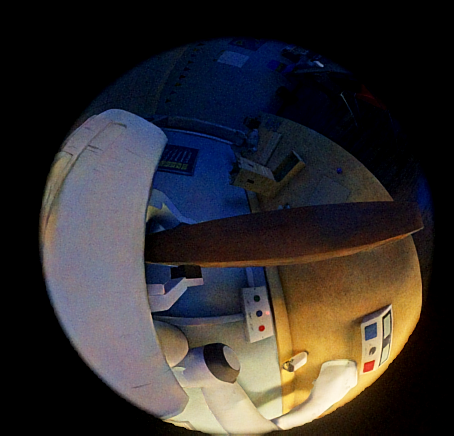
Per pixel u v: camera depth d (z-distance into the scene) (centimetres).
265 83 111.5
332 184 31.8
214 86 115.2
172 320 27.0
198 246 5.6
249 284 44.1
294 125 46.0
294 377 24.6
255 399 16.2
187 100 132.8
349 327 18.7
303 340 31.4
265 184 53.2
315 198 38.4
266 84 113.7
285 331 37.9
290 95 117.3
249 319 35.0
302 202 44.7
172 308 30.4
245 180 50.5
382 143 31.7
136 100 57.3
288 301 44.1
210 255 5.2
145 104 87.2
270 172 54.0
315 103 93.3
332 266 30.6
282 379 23.7
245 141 80.4
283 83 104.8
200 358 15.3
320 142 33.9
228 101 152.8
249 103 159.7
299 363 21.7
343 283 25.9
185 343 16.6
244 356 29.3
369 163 56.8
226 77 97.4
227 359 15.8
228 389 12.3
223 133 189.3
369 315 14.0
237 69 78.7
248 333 32.3
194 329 29.6
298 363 21.7
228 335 32.5
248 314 35.9
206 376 12.1
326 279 31.6
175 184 56.9
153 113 130.2
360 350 10.6
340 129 75.8
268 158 66.8
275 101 152.0
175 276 7.5
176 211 7.9
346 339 17.4
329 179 32.7
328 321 26.1
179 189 56.3
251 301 38.9
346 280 25.2
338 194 29.9
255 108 170.9
